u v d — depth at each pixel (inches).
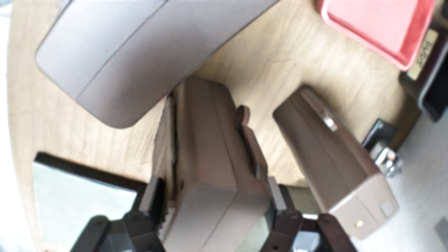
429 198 10.89
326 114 7.74
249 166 6.06
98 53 3.30
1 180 54.12
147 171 11.68
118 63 3.45
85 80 3.49
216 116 7.47
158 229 6.18
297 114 9.52
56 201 11.12
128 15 3.09
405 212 12.37
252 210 5.75
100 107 3.78
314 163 7.78
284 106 10.31
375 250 13.60
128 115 3.94
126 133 10.38
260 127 11.19
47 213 11.59
